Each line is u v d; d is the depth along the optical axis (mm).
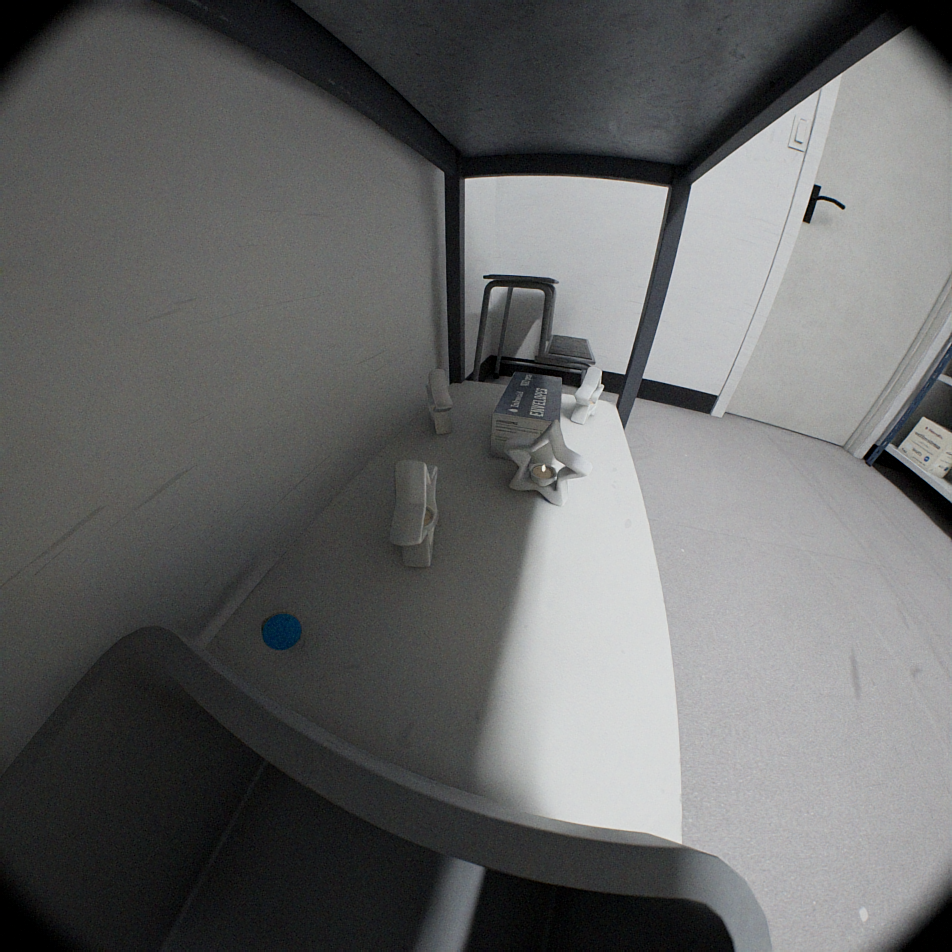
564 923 78
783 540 546
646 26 100
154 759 82
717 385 1072
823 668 304
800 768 207
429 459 500
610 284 983
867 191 418
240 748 136
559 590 303
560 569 325
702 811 204
